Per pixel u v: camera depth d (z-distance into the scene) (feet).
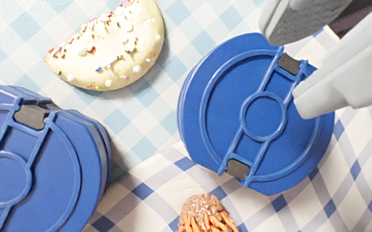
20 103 0.398
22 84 0.493
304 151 0.482
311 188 0.623
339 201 0.641
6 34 0.481
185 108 0.433
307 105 0.224
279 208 0.612
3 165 0.401
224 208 0.553
